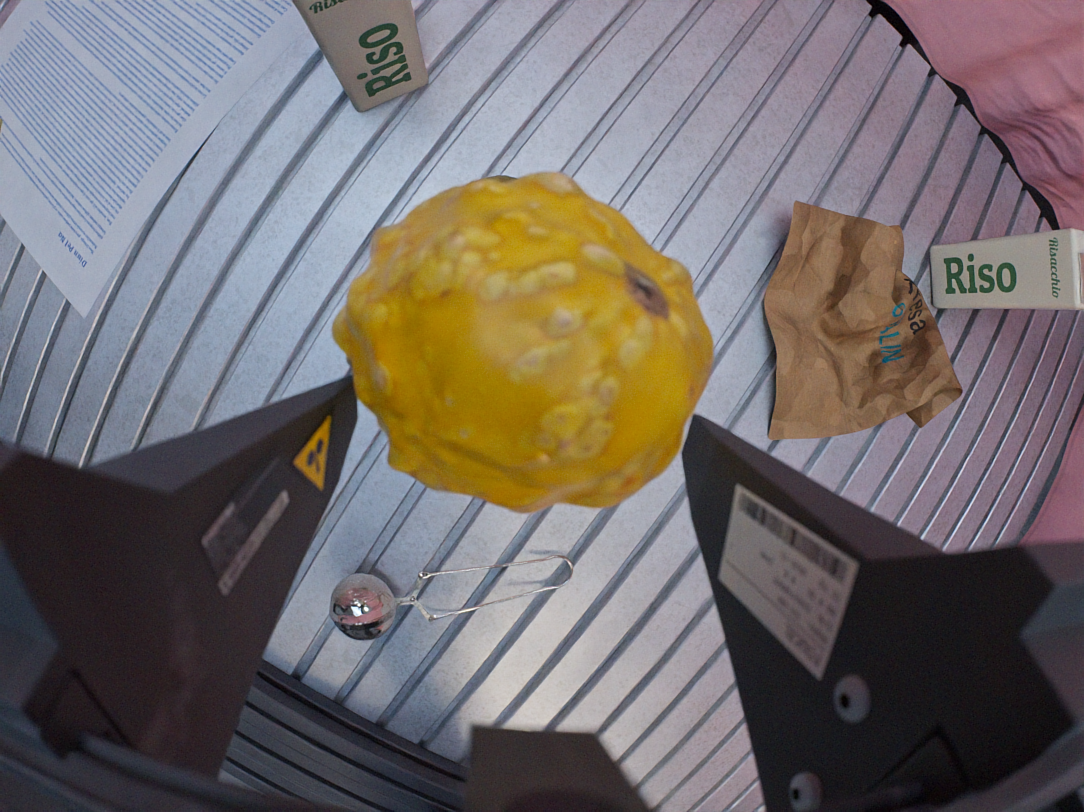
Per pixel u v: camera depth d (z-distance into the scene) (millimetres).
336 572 392
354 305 84
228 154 339
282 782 372
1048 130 337
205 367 360
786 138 379
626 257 82
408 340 78
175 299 350
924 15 346
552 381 70
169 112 326
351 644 401
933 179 397
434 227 83
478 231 73
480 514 396
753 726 75
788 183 385
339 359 370
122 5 301
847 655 58
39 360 340
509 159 374
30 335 335
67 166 319
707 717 451
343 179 355
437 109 352
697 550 427
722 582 89
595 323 70
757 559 80
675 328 80
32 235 323
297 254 368
